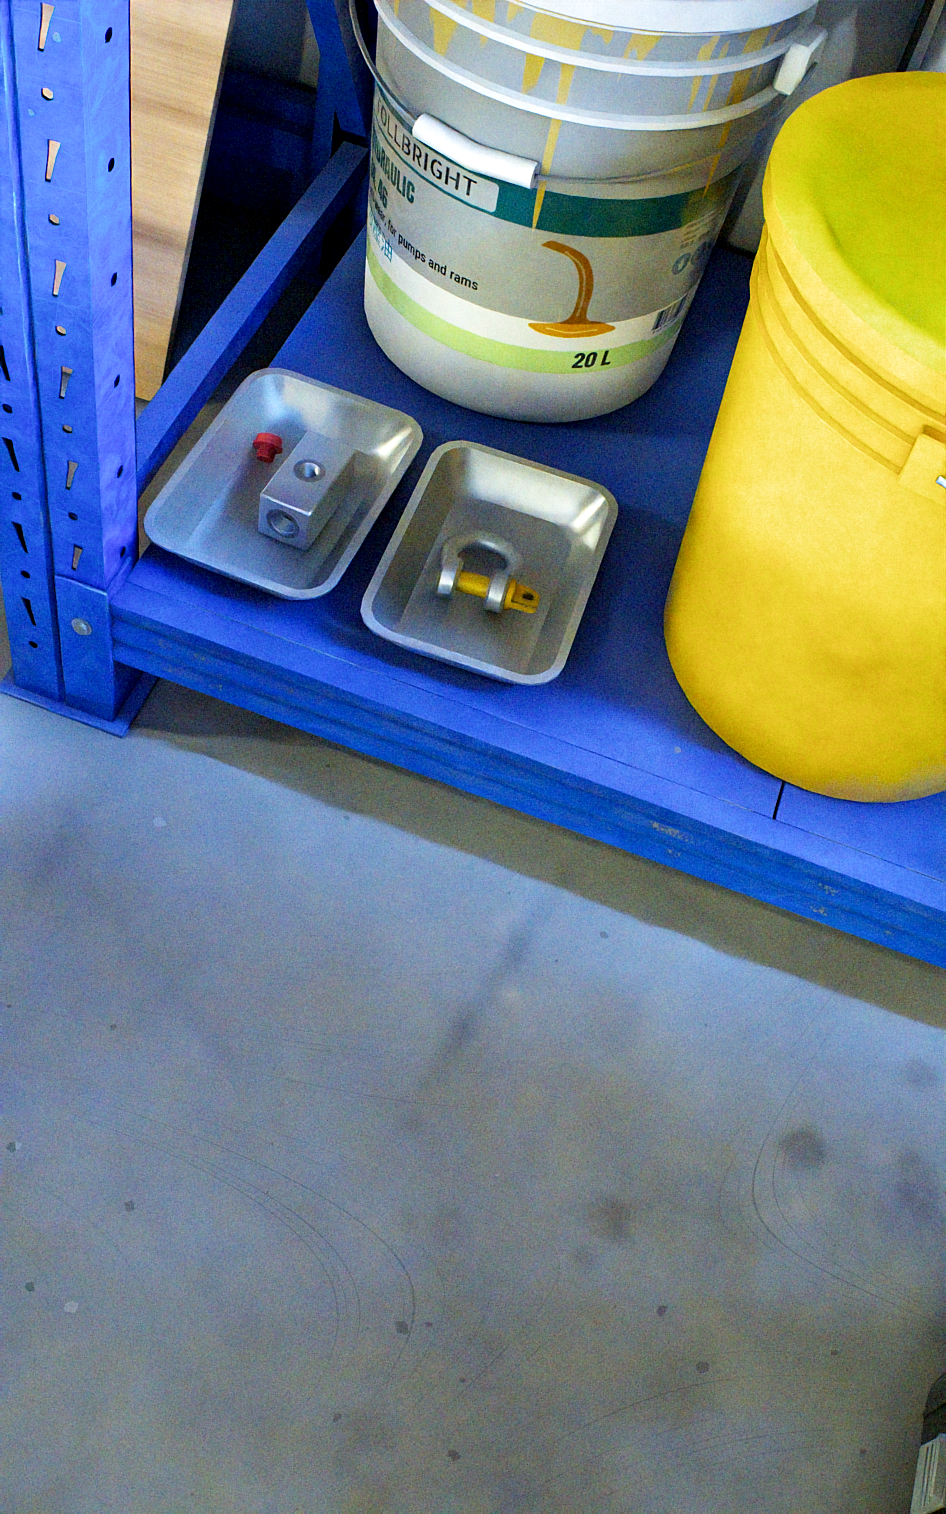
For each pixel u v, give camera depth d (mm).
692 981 1119
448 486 1147
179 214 1269
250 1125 1010
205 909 1093
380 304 1200
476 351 1156
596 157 1001
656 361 1217
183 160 1246
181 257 1287
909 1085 1097
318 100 1337
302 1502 885
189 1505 874
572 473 1188
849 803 1051
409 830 1155
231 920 1092
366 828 1150
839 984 1135
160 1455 888
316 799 1158
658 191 1036
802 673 964
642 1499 913
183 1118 1006
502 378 1172
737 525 944
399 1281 967
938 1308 1007
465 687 1058
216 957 1074
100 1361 912
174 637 1059
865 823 1044
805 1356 977
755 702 1011
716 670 1027
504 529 1144
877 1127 1075
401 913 1115
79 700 1156
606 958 1119
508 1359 950
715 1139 1053
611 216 1044
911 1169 1061
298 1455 899
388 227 1135
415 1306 960
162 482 1312
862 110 873
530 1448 921
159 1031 1037
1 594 1221
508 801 1077
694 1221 1018
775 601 941
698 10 905
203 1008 1051
